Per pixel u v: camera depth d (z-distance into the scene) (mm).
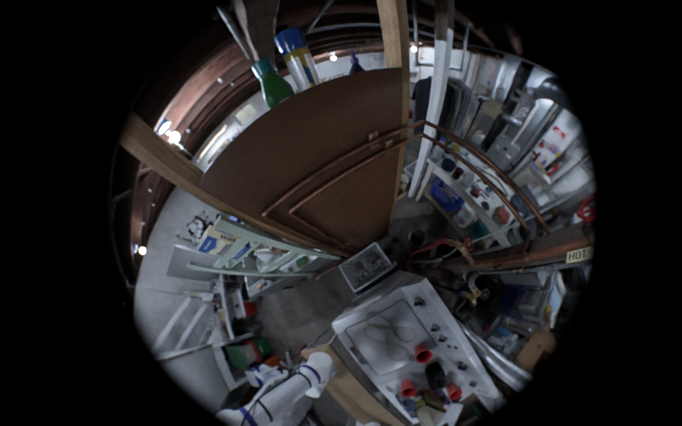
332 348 582
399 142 377
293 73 147
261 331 1314
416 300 509
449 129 823
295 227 466
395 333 511
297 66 133
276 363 898
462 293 406
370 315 609
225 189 194
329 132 253
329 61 1804
